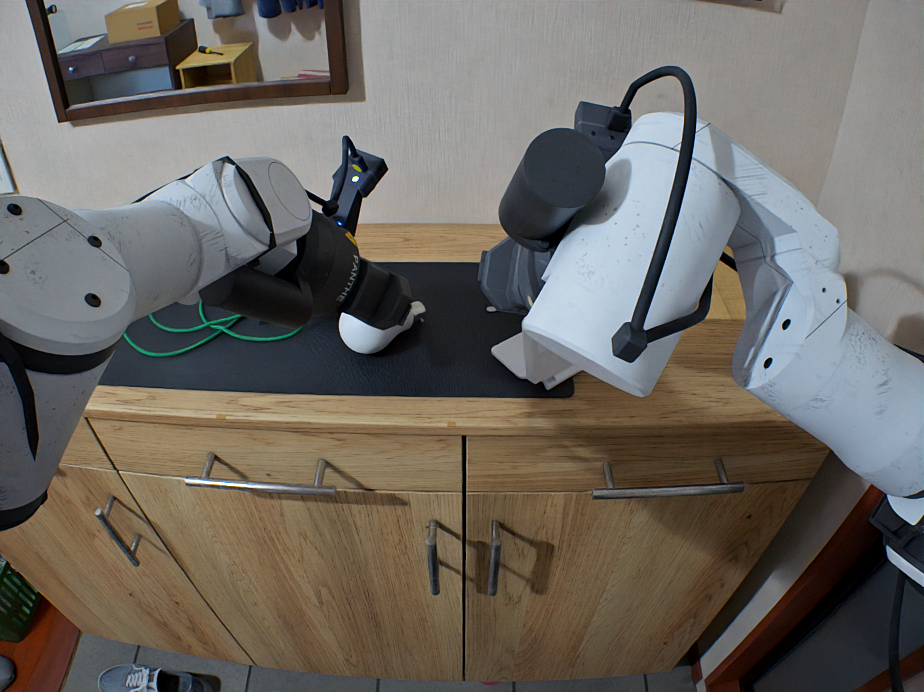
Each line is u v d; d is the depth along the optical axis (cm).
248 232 37.4
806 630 90.7
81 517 78.9
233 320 72.6
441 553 78.8
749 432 62.9
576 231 28.1
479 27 71.8
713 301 75.7
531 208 27.2
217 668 125.5
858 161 73.2
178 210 34.8
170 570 87.2
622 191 26.5
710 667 116.4
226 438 64.6
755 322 31.2
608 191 27.2
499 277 45.8
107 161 82.7
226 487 63.1
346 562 81.2
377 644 101.5
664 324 24.9
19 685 115.2
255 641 104.8
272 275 47.4
